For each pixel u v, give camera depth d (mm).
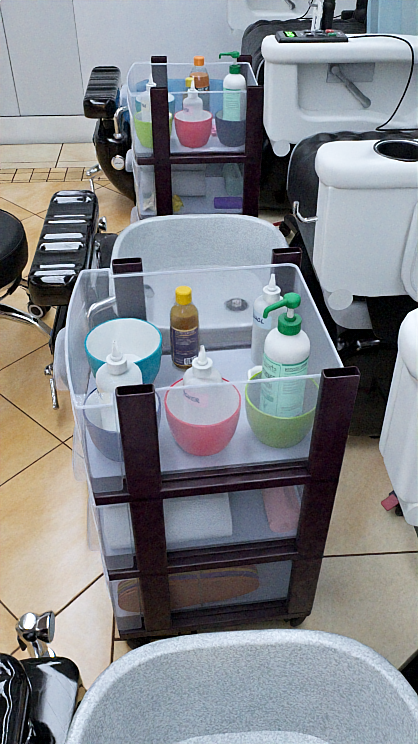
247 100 1701
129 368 855
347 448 1568
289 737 872
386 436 787
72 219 1483
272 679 841
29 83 2911
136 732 825
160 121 1721
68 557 1331
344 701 834
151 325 1031
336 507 1431
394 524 1397
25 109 2983
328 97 1665
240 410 910
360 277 1105
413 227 1018
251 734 874
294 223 2247
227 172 2054
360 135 1554
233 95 1744
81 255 1368
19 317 1698
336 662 816
